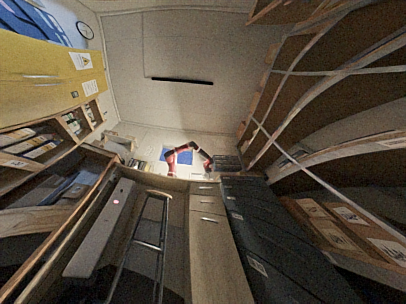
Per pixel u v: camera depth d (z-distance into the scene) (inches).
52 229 28.98
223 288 23.39
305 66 39.94
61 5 49.61
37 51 34.34
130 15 64.28
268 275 27.80
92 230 30.19
